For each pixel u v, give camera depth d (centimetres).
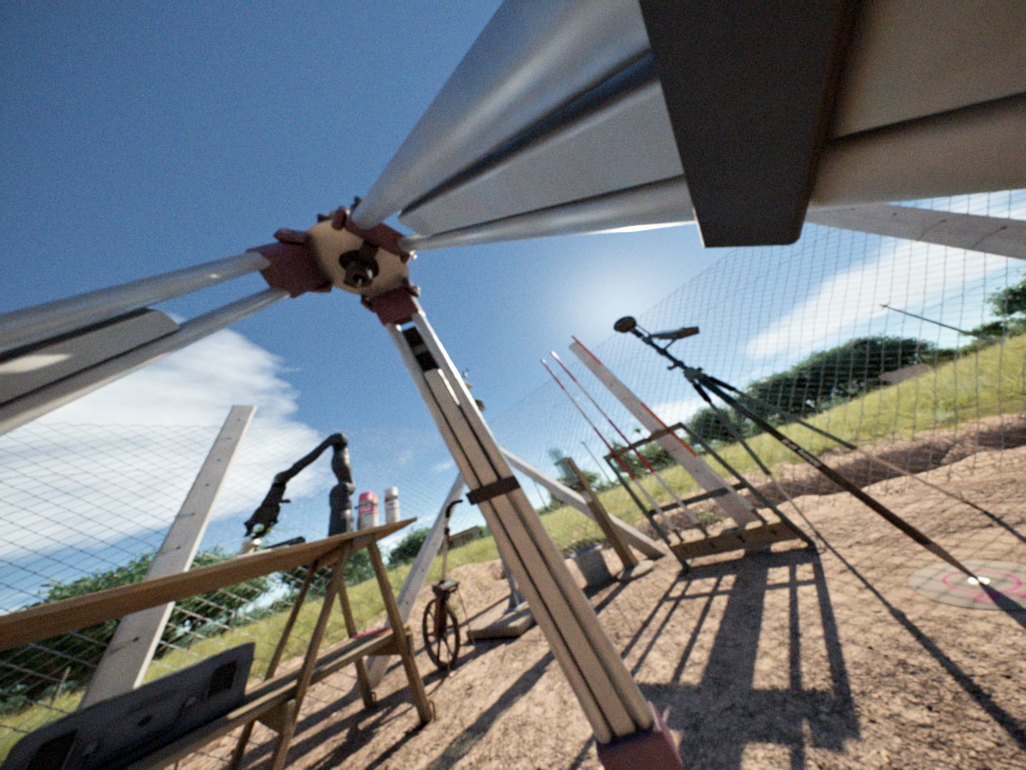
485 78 6.4
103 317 18.8
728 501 140.6
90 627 1287.5
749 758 41.5
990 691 38.6
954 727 36.3
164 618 103.0
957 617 51.7
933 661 45.5
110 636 1381.1
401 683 115.3
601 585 144.2
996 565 60.0
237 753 81.1
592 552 156.1
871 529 97.0
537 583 32.2
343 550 101.3
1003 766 31.4
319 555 116.9
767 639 63.9
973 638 46.8
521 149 8.4
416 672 86.8
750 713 48.2
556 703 68.8
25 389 16.2
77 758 58.6
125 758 61.3
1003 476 99.6
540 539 33.3
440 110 8.2
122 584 1337.0
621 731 27.9
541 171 8.7
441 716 81.4
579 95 6.0
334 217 33.0
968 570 58.4
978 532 73.8
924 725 37.7
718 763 42.4
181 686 71.4
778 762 39.7
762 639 64.5
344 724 98.5
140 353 21.3
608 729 28.3
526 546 33.3
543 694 74.1
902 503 108.4
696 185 6.3
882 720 40.0
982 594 54.1
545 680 80.0
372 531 108.6
